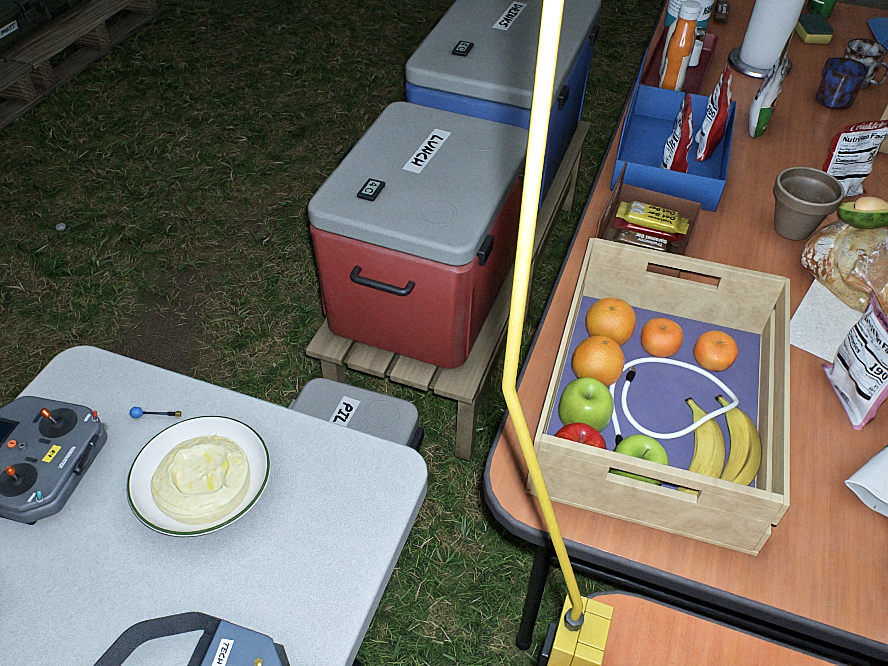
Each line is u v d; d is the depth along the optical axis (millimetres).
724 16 1981
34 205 2609
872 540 1006
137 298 2321
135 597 937
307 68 3257
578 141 2394
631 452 1003
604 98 3138
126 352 2176
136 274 2391
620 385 1160
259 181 2722
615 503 998
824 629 929
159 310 2289
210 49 3351
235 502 1001
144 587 946
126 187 2685
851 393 1137
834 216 1460
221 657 816
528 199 446
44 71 3021
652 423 1113
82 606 928
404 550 1785
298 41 3390
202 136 2903
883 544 1003
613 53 3392
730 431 1075
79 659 886
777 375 1071
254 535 995
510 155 1698
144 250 2446
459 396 1716
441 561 1765
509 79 1859
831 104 1709
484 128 1768
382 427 1652
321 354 1788
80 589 942
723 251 1387
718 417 1122
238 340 2214
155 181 2711
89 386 1154
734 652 905
